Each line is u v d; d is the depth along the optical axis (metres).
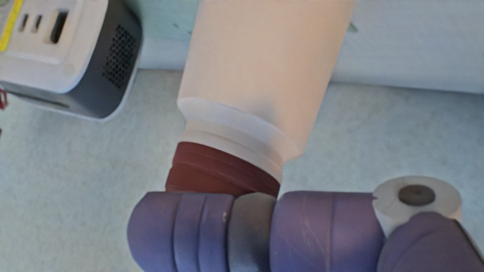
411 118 0.385
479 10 0.265
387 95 0.402
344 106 0.421
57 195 0.607
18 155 0.682
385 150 0.390
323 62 0.221
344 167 0.406
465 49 0.300
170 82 0.548
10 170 0.684
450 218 0.106
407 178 0.120
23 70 0.401
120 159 0.559
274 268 0.116
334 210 0.114
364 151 0.400
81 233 0.563
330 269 0.113
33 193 0.637
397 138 0.387
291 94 0.213
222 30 0.216
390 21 0.307
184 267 0.122
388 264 0.104
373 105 0.406
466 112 0.360
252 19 0.212
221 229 0.120
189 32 0.420
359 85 0.419
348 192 0.118
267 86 0.210
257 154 0.213
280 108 0.212
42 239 0.601
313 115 0.224
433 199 0.111
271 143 0.216
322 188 0.412
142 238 0.124
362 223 0.112
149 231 0.123
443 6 0.275
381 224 0.111
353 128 0.411
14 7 0.426
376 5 0.299
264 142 0.215
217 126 0.215
